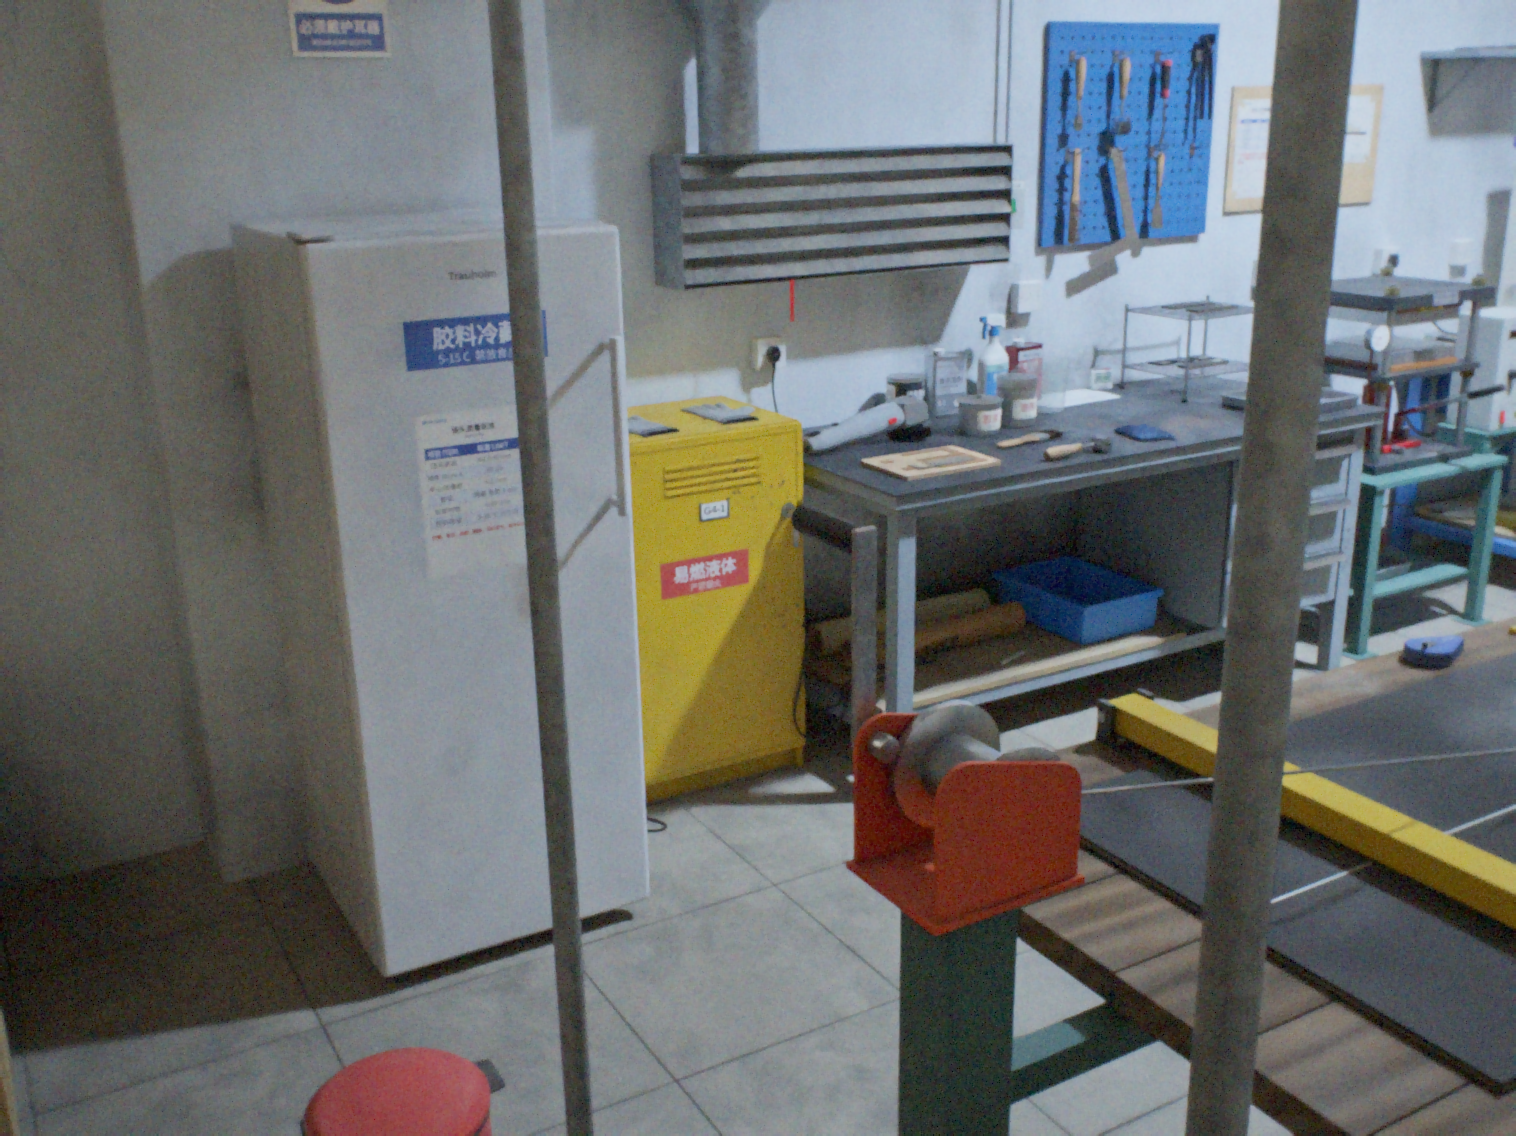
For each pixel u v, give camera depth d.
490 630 2.788
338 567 2.613
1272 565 0.701
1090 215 4.362
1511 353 4.613
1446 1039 1.372
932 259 3.952
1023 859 1.302
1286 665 0.718
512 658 2.826
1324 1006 1.445
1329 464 4.149
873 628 1.333
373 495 2.607
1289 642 0.715
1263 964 0.775
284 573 3.042
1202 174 4.544
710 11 3.418
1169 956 1.533
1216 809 0.754
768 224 3.671
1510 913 1.539
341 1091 2.006
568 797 1.681
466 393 2.645
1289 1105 1.323
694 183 3.696
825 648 4.066
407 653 2.715
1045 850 1.313
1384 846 1.666
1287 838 1.748
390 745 2.745
